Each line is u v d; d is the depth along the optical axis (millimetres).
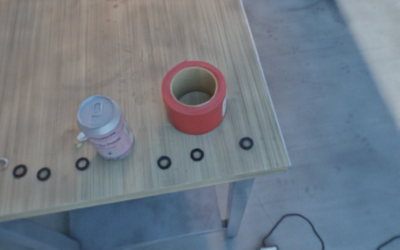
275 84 1684
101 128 480
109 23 736
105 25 733
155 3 763
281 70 1725
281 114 1602
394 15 1895
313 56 1765
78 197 552
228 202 939
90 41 712
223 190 1430
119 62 684
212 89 611
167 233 1147
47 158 586
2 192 558
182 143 595
